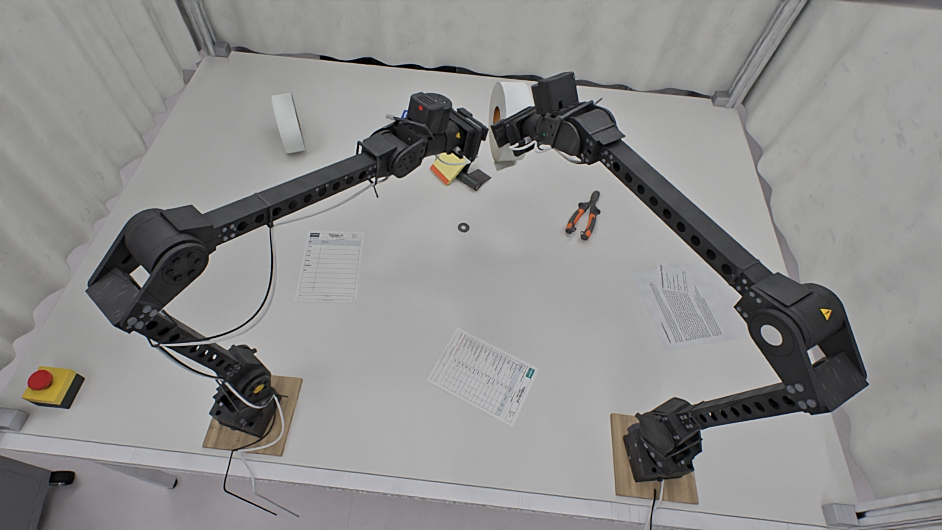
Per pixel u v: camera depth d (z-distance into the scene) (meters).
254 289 1.220
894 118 1.045
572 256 1.311
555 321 1.207
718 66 1.601
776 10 1.438
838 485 1.030
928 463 0.909
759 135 1.560
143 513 1.666
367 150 0.826
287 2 1.574
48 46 1.112
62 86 1.174
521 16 1.530
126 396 1.069
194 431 1.036
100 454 1.007
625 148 0.761
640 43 1.569
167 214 0.615
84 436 1.022
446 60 1.702
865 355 1.044
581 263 1.301
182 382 1.090
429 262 1.283
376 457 1.023
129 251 0.610
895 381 0.991
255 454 1.017
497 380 1.121
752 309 0.615
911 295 0.983
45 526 1.634
